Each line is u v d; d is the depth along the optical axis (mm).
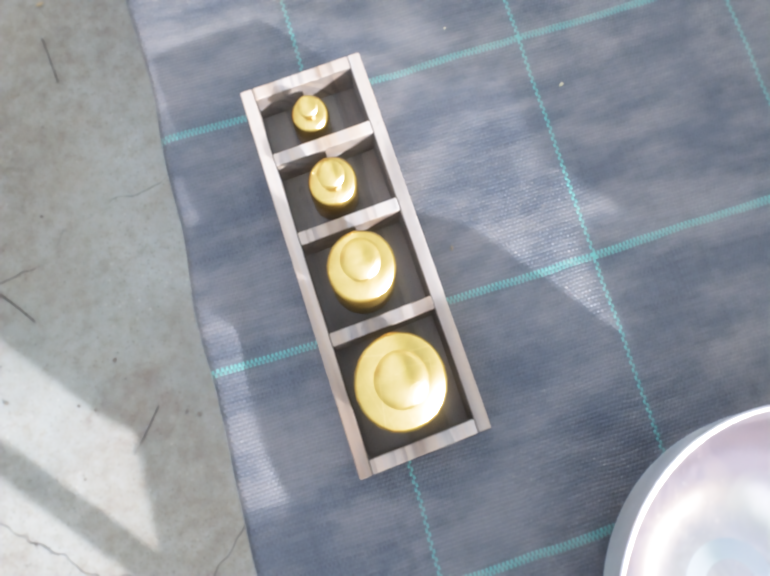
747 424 354
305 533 382
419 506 385
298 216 412
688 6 451
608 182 426
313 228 384
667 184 425
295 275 413
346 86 425
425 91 438
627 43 445
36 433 1152
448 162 428
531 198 423
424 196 423
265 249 416
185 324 1191
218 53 443
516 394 398
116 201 1238
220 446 1148
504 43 445
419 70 441
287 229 384
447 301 410
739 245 417
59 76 1289
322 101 403
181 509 1127
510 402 397
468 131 432
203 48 444
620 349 404
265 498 384
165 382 1170
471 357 403
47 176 1247
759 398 398
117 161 1254
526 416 395
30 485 1134
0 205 1235
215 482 1136
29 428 1154
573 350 404
